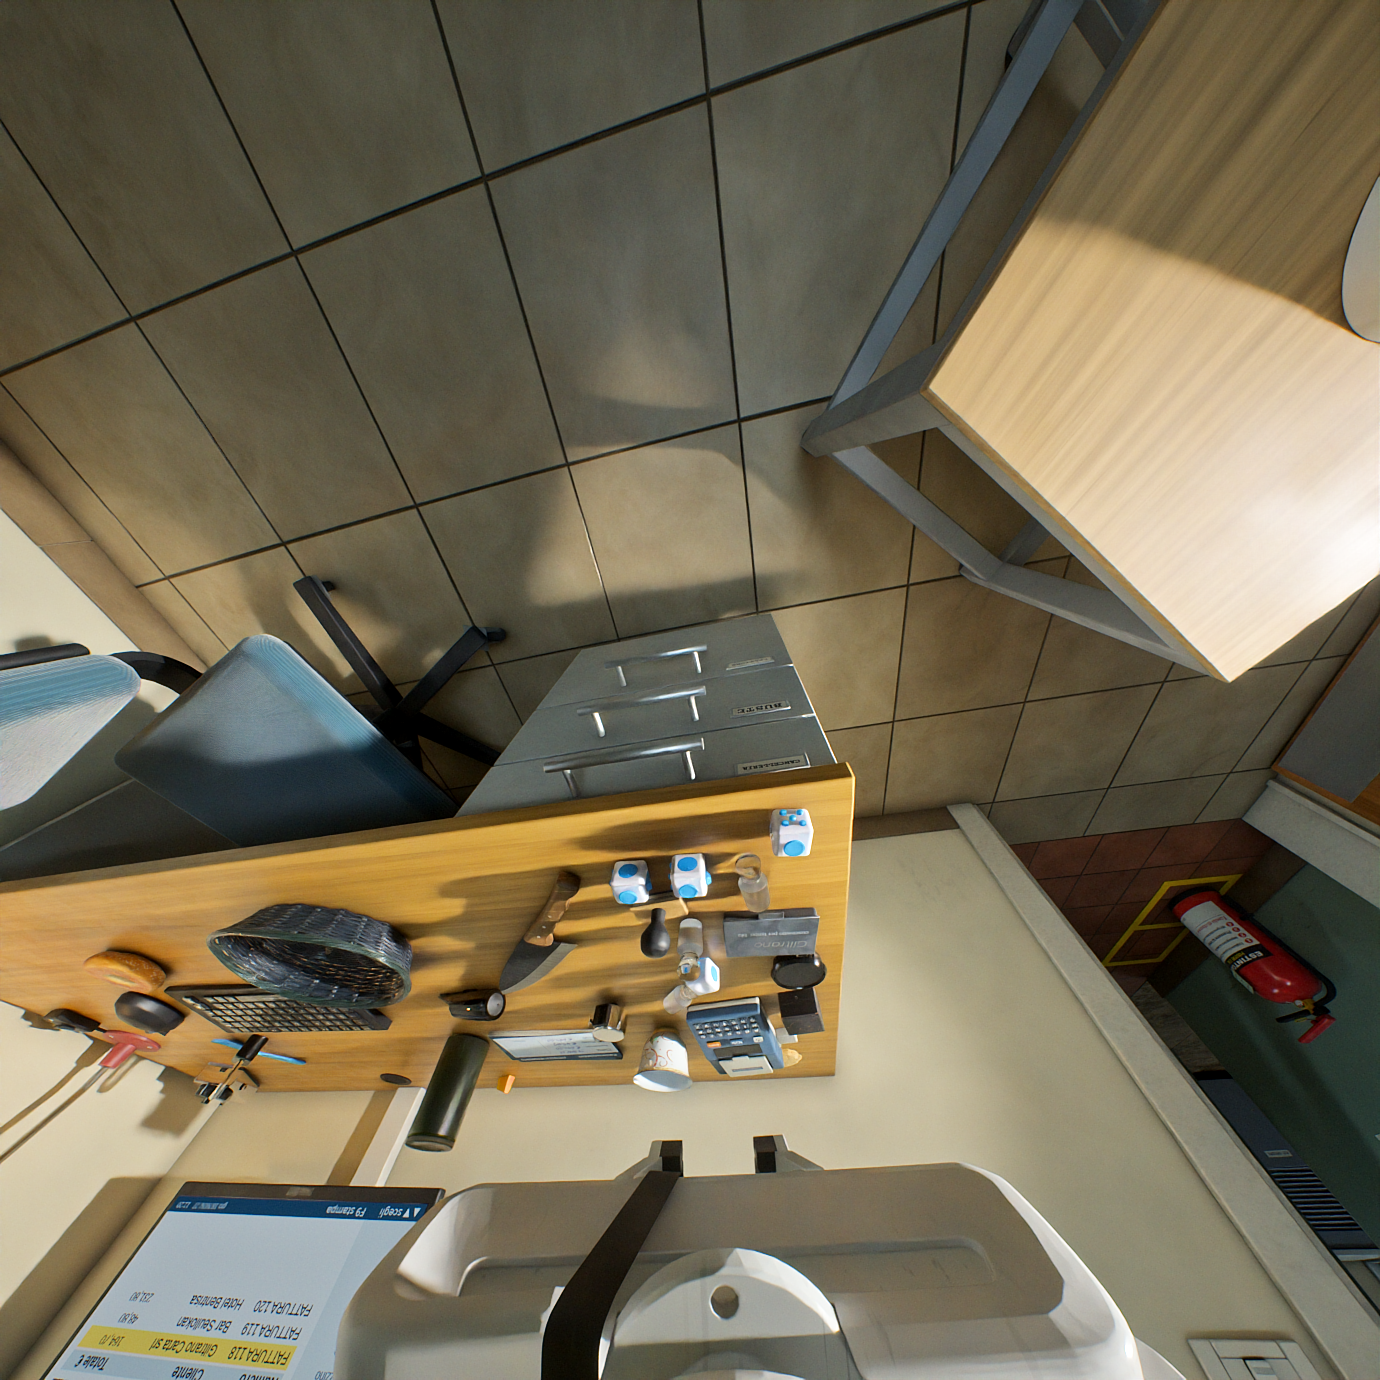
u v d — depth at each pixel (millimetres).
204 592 943
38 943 570
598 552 881
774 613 950
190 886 476
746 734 490
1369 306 260
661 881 446
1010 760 1178
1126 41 233
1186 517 343
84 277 642
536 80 530
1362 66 213
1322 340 277
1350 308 265
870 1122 727
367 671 939
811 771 374
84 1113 777
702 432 754
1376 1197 1199
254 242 619
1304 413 300
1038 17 431
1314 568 362
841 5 493
